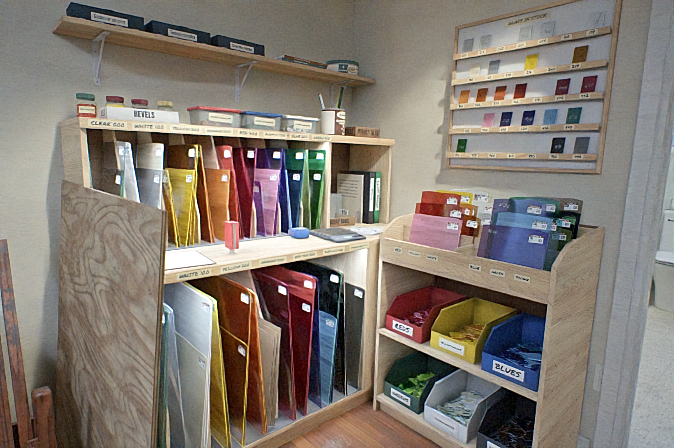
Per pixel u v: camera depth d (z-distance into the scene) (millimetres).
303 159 2046
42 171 1614
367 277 1965
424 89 2209
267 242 1825
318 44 2389
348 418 1984
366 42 2483
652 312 3525
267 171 1995
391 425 1941
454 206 1796
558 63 1702
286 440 1804
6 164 1539
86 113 1549
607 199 1628
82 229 1361
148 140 1690
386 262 1949
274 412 1743
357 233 1985
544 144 1770
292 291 1877
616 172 1598
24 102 1549
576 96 1635
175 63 1885
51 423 1121
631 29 1524
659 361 2644
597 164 1621
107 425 1136
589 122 1638
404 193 2369
